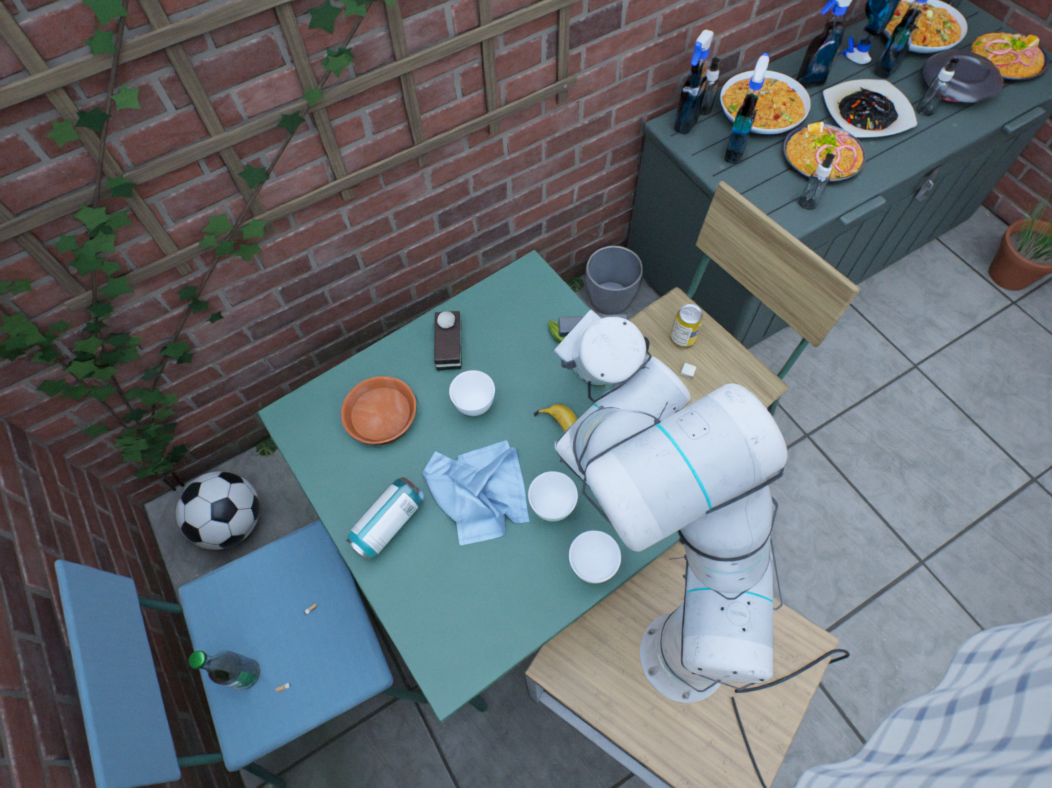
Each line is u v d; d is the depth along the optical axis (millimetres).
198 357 1731
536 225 2071
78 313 1447
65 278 1351
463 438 1352
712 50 1892
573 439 988
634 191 2214
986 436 2087
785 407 2156
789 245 1471
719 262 1668
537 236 2117
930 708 419
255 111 1313
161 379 1722
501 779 1700
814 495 2017
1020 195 2380
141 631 1296
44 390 1530
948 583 1884
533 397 1390
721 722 1240
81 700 1075
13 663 1133
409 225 1780
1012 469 2034
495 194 1865
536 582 1214
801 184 1790
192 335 1668
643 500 640
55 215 1235
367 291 1886
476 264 2057
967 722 372
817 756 1700
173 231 1416
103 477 1890
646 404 1026
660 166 1970
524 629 1177
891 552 1931
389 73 1379
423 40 1391
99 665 1140
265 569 1500
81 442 1741
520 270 1545
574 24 1566
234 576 1495
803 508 2000
